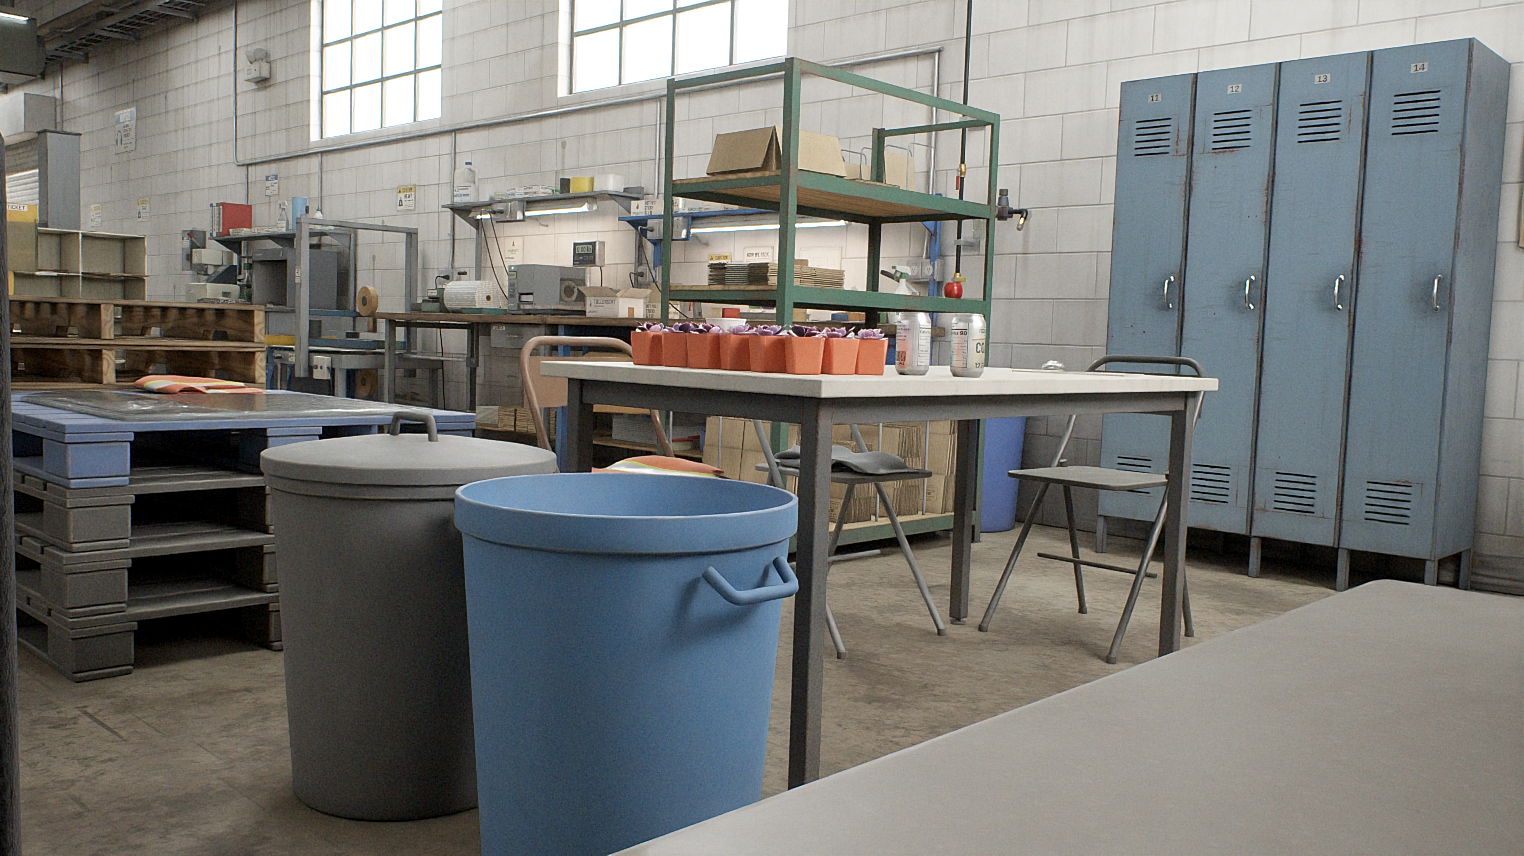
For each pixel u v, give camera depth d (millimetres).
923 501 4819
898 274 6071
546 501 1911
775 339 2215
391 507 1912
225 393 3827
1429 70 3976
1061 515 5485
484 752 1645
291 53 10428
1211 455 4513
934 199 4628
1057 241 5459
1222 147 4691
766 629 1656
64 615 2684
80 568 2675
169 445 3394
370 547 1919
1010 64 5598
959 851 132
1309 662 218
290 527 1970
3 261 505
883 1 6085
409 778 1983
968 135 5765
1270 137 4332
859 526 4472
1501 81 4160
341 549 1926
